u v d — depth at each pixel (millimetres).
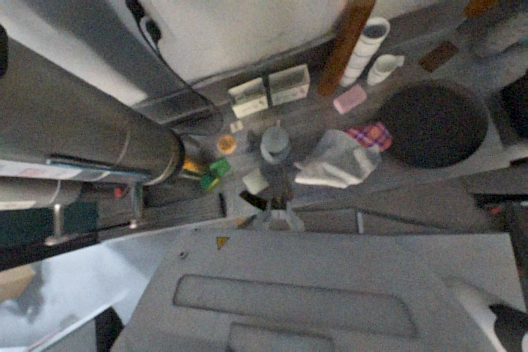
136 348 57
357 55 361
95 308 1646
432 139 411
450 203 1133
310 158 452
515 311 299
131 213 548
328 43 397
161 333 59
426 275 66
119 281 1615
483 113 385
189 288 75
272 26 352
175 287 74
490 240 399
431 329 53
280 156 400
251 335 50
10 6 245
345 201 1267
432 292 61
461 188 1128
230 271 79
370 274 71
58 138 186
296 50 402
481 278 397
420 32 420
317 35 394
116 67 371
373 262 76
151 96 480
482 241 402
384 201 1214
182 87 470
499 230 1069
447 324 52
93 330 1439
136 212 328
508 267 389
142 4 269
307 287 71
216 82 448
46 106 171
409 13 362
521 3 396
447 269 411
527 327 274
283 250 86
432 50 420
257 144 507
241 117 524
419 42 440
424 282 64
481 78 439
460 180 1133
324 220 1286
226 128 532
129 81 415
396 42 437
